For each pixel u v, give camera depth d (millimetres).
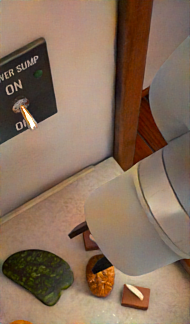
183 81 198
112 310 512
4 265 541
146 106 1636
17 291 532
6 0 306
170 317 502
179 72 202
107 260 353
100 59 418
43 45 352
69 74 411
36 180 545
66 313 516
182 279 519
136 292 501
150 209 293
